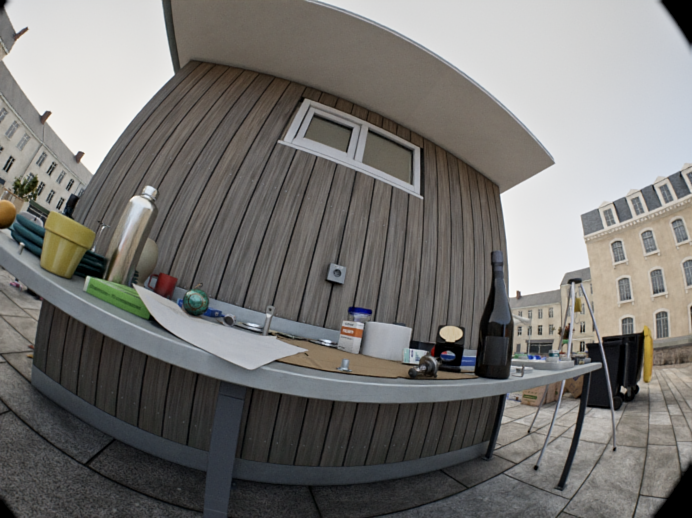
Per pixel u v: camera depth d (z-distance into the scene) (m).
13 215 0.206
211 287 0.892
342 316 1.042
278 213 1.074
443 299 1.254
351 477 0.824
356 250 1.153
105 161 0.821
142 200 0.403
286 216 1.082
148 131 0.944
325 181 1.203
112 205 0.801
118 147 0.862
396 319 1.126
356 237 1.172
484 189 1.721
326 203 1.175
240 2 0.777
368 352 0.634
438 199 1.458
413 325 1.153
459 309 1.278
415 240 1.293
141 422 0.616
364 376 0.308
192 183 0.970
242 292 0.931
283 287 0.993
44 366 0.465
